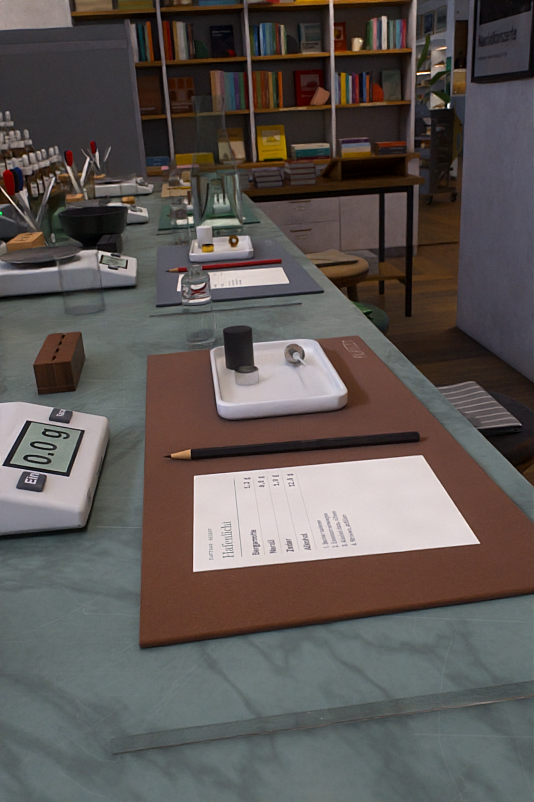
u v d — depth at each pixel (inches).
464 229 145.13
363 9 214.13
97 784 10.19
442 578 13.87
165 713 11.33
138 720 11.23
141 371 26.58
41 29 132.69
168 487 17.86
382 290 183.50
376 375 24.38
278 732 10.86
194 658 12.44
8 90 135.58
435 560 14.42
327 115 219.03
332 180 155.88
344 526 15.73
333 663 12.14
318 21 213.76
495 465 18.32
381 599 13.39
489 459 18.64
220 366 25.64
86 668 12.36
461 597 13.33
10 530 16.05
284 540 15.35
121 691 11.82
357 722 10.96
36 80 135.57
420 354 138.95
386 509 16.29
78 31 133.56
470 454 18.96
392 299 178.72
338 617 13.06
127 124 140.28
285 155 216.77
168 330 31.44
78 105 138.00
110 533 16.33
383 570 14.21
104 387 25.22
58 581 14.74
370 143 228.13
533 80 112.24
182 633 12.81
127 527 16.53
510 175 123.03
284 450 19.23
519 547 14.68
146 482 18.17
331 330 30.09
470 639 12.50
